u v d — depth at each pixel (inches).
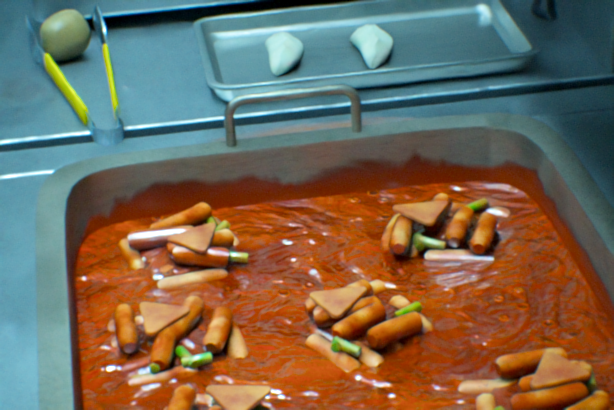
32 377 46.57
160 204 58.46
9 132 60.68
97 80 64.38
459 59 62.14
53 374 46.43
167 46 66.99
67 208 55.32
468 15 67.88
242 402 46.75
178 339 50.65
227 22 67.14
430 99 61.74
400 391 48.47
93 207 57.65
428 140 58.94
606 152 56.80
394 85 62.53
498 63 62.42
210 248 54.79
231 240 55.78
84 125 60.77
